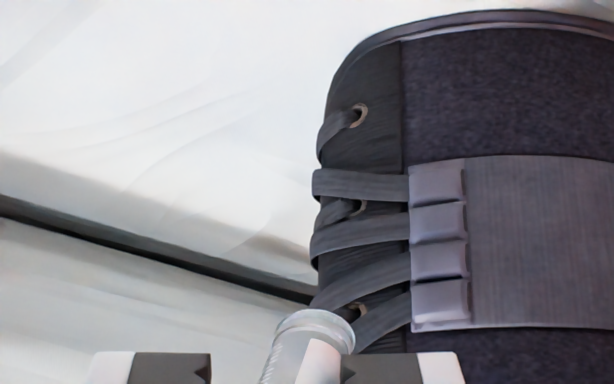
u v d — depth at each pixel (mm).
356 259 292
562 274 270
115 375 142
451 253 274
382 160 303
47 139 398
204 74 354
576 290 268
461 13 320
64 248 432
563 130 296
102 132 392
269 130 388
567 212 280
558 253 274
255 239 480
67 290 418
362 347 275
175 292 453
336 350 161
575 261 273
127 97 369
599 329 267
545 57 309
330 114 329
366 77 322
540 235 276
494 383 258
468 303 267
